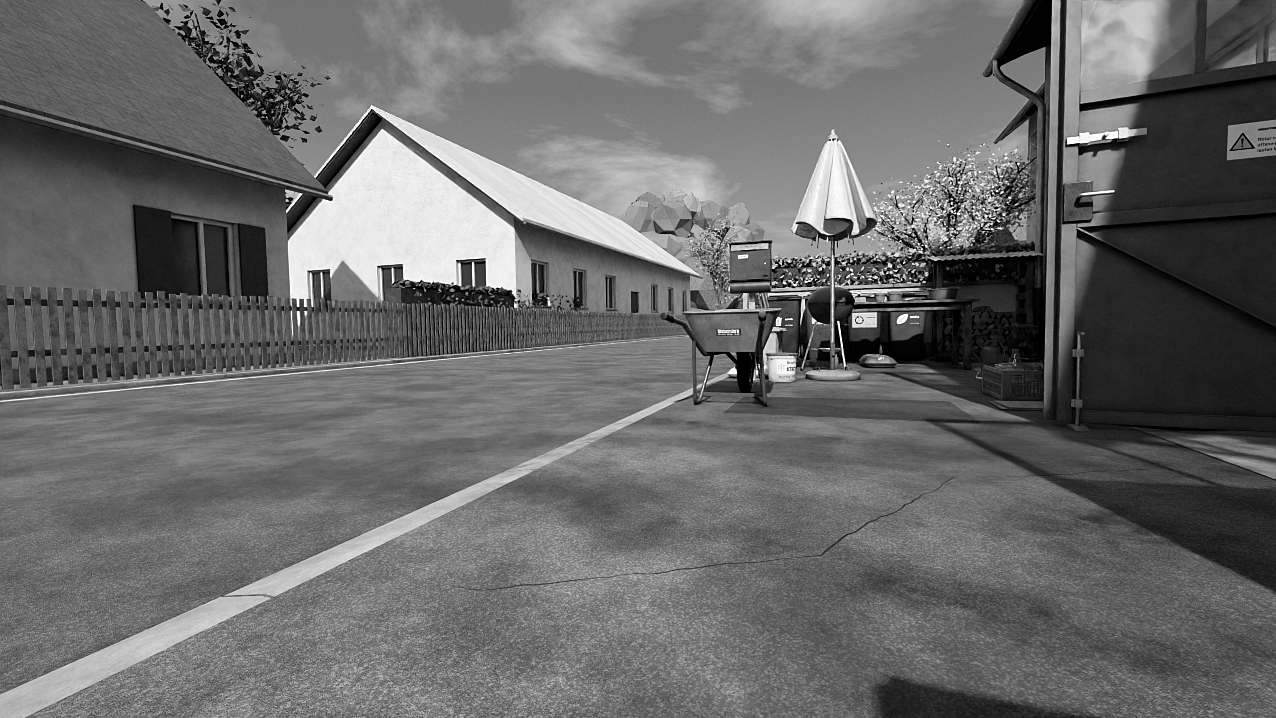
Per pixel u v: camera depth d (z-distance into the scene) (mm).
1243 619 948
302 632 955
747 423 2882
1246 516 1429
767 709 747
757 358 3617
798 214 5127
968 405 3364
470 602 1051
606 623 971
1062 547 1257
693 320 3515
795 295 7601
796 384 4659
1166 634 904
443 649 898
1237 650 860
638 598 1056
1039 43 6901
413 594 1086
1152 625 932
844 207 4717
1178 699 752
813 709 744
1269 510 1470
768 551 1264
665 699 770
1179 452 2113
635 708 752
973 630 927
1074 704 746
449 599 1064
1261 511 1464
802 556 1233
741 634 928
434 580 1146
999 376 3546
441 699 777
